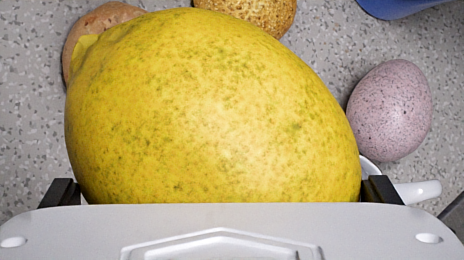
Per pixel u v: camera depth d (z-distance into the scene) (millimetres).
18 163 554
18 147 555
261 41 257
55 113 570
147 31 257
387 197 250
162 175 243
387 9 682
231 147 240
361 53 691
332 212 201
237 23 262
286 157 244
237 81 246
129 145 245
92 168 253
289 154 245
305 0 673
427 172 706
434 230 192
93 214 201
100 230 190
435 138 715
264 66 251
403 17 716
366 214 200
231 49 251
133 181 246
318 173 249
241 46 252
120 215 199
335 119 259
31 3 572
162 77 245
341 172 256
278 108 247
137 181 245
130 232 189
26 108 561
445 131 721
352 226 192
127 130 245
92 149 252
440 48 730
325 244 181
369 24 699
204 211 201
